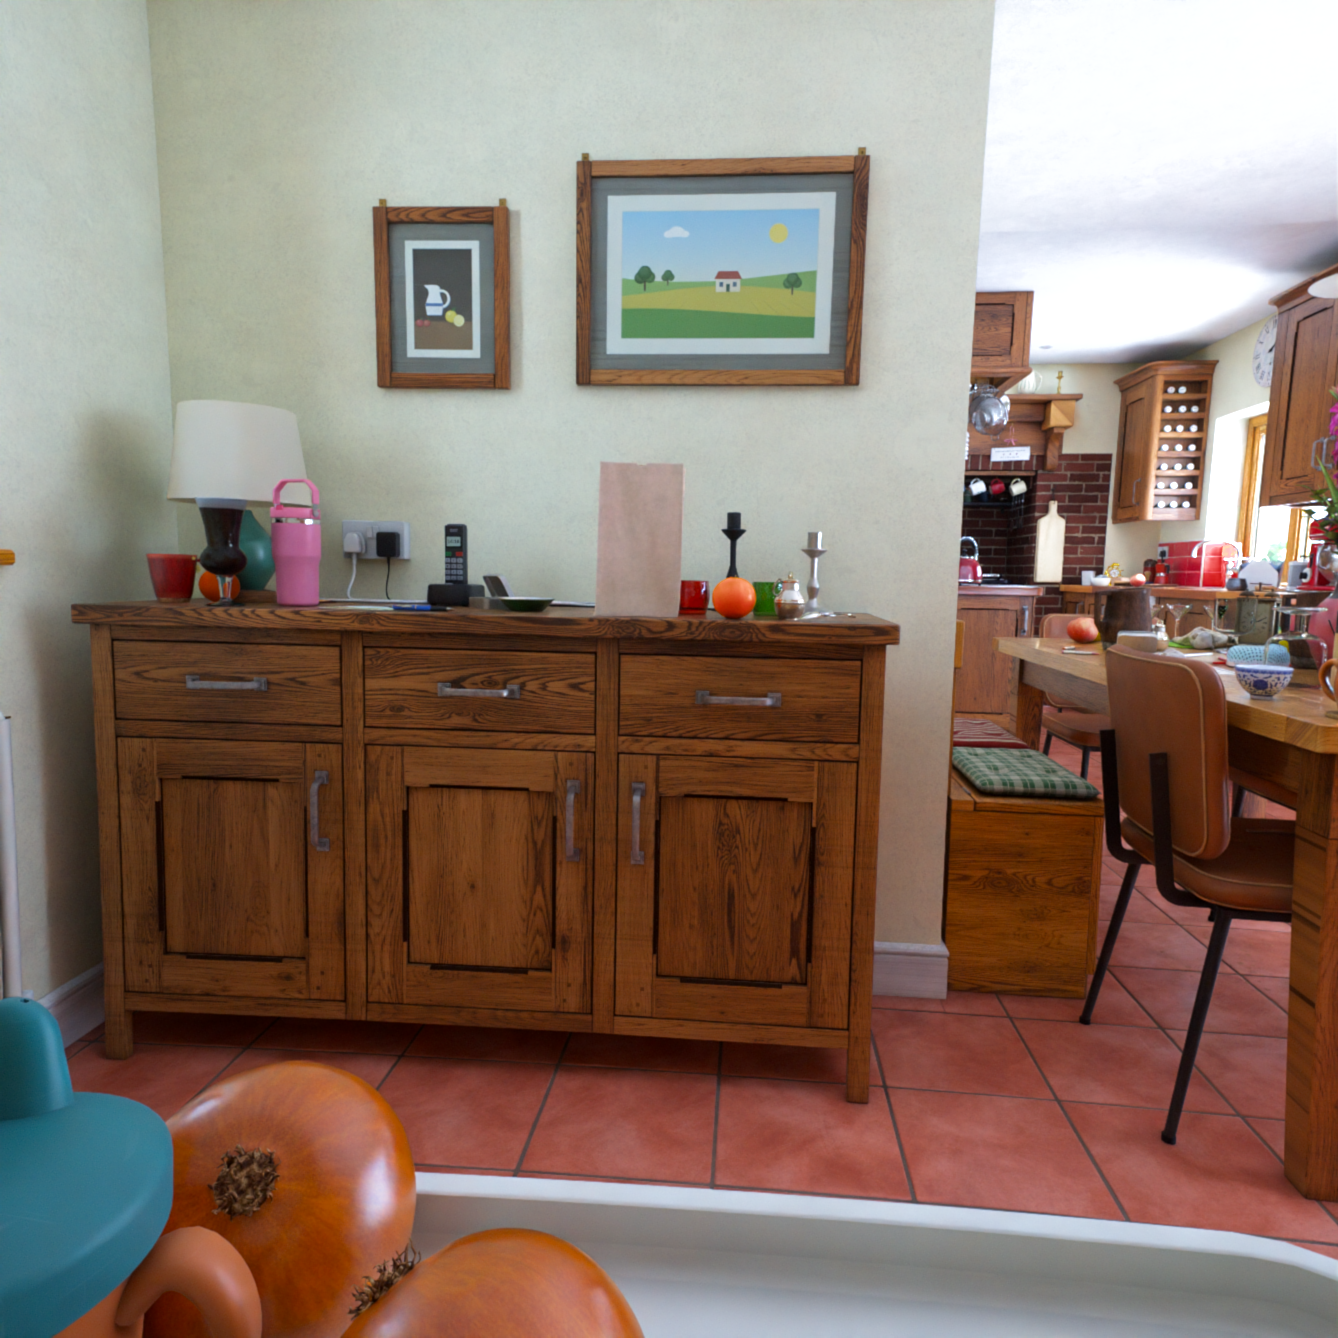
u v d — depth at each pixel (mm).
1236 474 6007
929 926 2109
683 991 1698
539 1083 1733
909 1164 1525
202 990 1778
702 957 1697
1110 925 1975
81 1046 1858
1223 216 3739
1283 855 1688
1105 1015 2058
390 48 2010
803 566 2049
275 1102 256
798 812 1654
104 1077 1748
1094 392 6658
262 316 2093
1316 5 2404
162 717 1728
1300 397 4507
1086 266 4593
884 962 2111
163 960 1779
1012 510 7367
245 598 1901
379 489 2112
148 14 2046
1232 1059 1892
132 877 1766
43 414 1763
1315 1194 1479
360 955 1744
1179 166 3292
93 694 1734
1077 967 2120
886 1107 1682
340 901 1736
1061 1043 1929
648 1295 289
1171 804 1643
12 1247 178
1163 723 1636
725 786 1652
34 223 1740
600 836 1681
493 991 1730
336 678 1692
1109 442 6684
